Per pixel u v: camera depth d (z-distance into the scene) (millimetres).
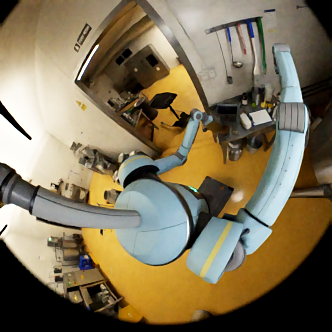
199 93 938
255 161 1004
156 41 4351
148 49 4081
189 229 142
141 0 277
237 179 1064
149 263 94
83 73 2856
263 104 594
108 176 3010
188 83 3375
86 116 1401
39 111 1240
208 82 822
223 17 306
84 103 1158
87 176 3669
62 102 1124
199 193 360
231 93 854
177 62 5408
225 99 933
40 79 654
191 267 67
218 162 1415
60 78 756
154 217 168
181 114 2453
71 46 477
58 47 422
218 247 76
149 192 229
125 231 168
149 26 3462
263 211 83
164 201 198
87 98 1079
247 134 624
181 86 3530
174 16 388
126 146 2123
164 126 2759
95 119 1448
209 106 969
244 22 264
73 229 1709
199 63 689
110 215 130
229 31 358
